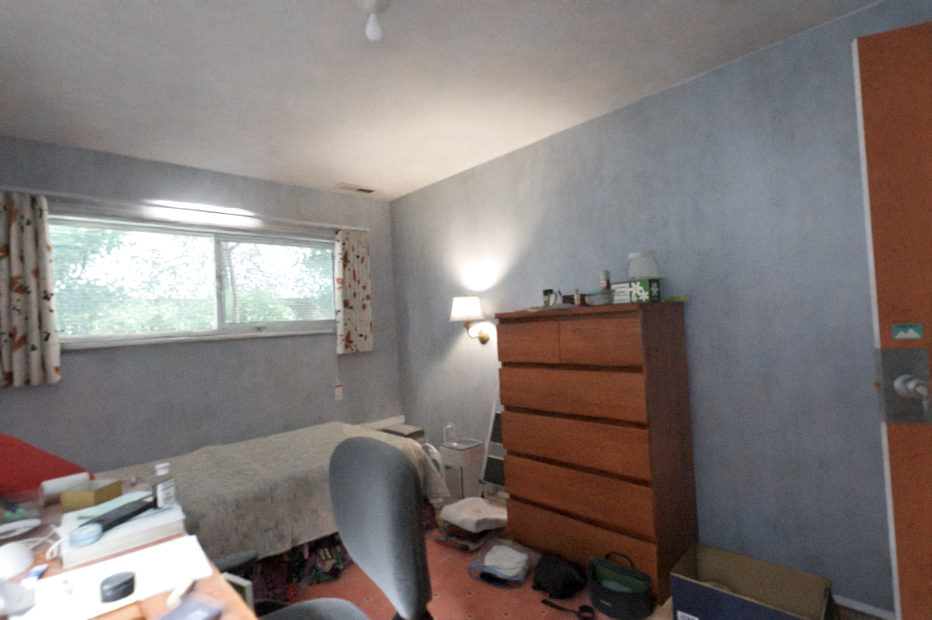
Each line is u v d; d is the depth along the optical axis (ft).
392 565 3.202
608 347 6.295
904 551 4.479
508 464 7.691
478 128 8.347
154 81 6.209
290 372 10.573
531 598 6.246
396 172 10.485
